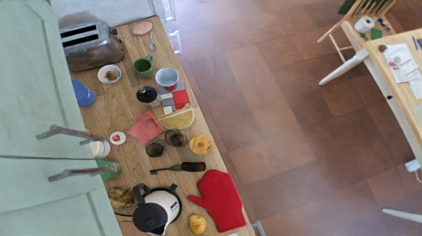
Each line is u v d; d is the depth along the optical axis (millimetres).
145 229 748
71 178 364
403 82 1294
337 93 2062
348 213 1829
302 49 2153
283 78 2083
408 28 2254
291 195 1860
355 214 1828
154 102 1010
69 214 328
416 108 1259
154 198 827
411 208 1838
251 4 2257
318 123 1997
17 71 338
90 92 1025
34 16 454
